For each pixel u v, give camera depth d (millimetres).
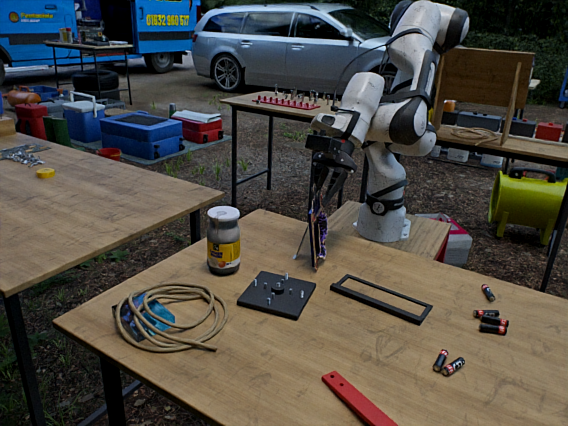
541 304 974
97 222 1257
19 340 1084
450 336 864
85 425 1335
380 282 1031
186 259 1092
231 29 9100
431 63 1135
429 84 1123
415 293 995
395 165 1411
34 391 1154
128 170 1665
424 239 1488
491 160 4466
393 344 837
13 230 1193
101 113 4735
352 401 688
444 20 1260
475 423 678
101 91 6363
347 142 1065
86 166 1688
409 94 1096
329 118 1061
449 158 4667
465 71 2253
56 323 855
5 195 1406
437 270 1090
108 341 814
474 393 733
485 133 2400
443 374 769
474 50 2145
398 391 732
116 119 4431
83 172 1627
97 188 1490
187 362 773
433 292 1001
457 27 1252
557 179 4203
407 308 943
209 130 4857
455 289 1016
